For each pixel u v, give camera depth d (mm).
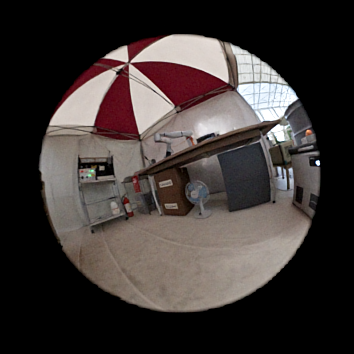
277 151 455
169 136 910
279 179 612
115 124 1478
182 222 738
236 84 672
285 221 140
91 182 686
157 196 1576
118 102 1052
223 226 477
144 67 551
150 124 2054
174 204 936
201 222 645
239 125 1024
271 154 599
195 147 654
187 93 1267
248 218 419
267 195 440
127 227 751
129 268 183
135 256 301
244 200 565
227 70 485
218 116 1206
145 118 1824
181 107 1572
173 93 1257
